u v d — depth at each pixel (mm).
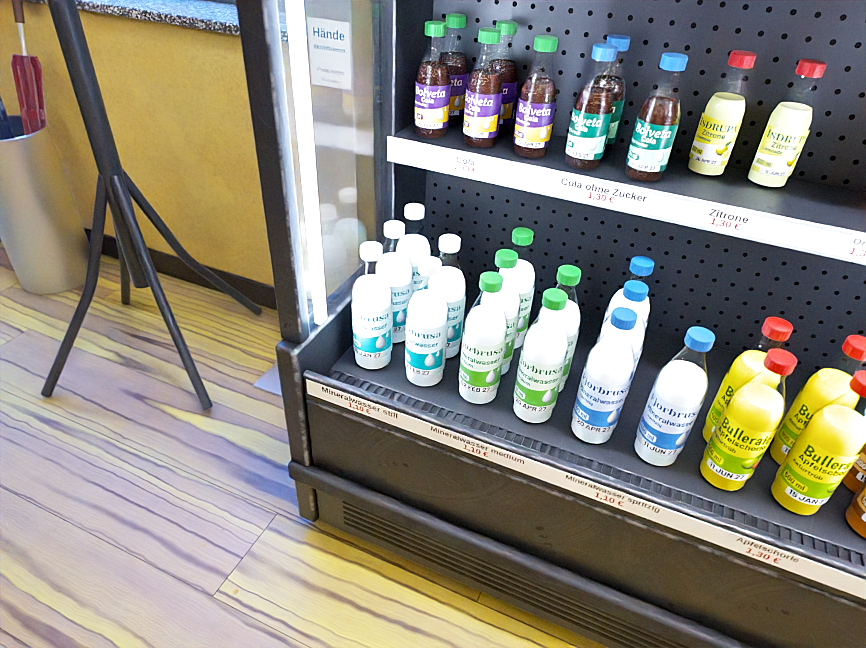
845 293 966
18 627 996
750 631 819
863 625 731
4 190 1565
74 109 1651
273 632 1008
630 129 966
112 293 1780
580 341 1105
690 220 836
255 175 1509
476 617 1045
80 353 1557
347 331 1035
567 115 995
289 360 901
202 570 1091
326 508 1112
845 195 865
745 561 760
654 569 832
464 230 1199
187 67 1415
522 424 929
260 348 1606
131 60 1474
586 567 891
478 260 1224
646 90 926
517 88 1005
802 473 778
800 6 795
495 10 954
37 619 1008
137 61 1468
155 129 1566
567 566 908
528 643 1013
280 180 745
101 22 1449
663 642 910
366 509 1015
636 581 861
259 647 988
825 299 983
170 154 1592
